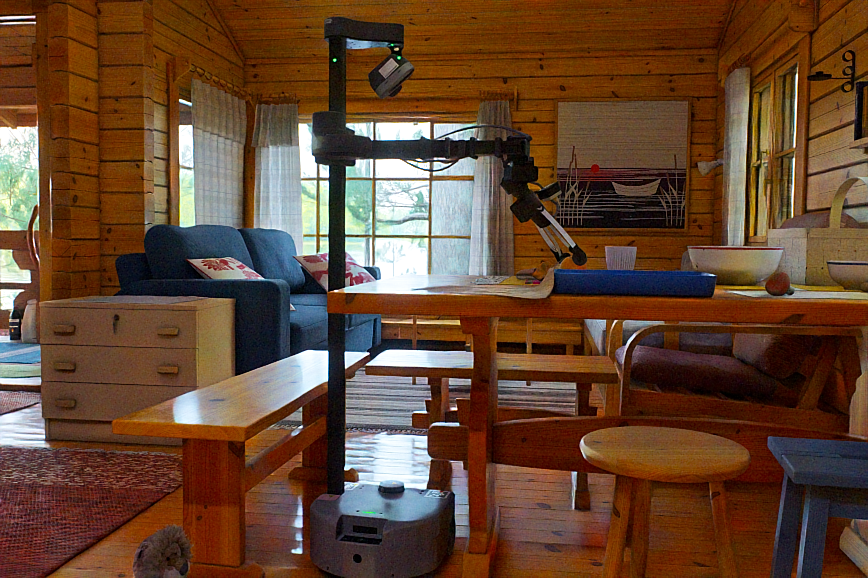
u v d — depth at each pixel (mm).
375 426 3573
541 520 2410
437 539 1990
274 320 3545
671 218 5751
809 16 3581
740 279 2033
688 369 2684
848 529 2150
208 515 1940
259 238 4855
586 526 2364
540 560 2108
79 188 4030
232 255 4344
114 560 2078
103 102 4182
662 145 5733
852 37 3158
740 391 2657
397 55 2098
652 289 1635
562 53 5808
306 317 3925
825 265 2054
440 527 2012
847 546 2153
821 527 1390
